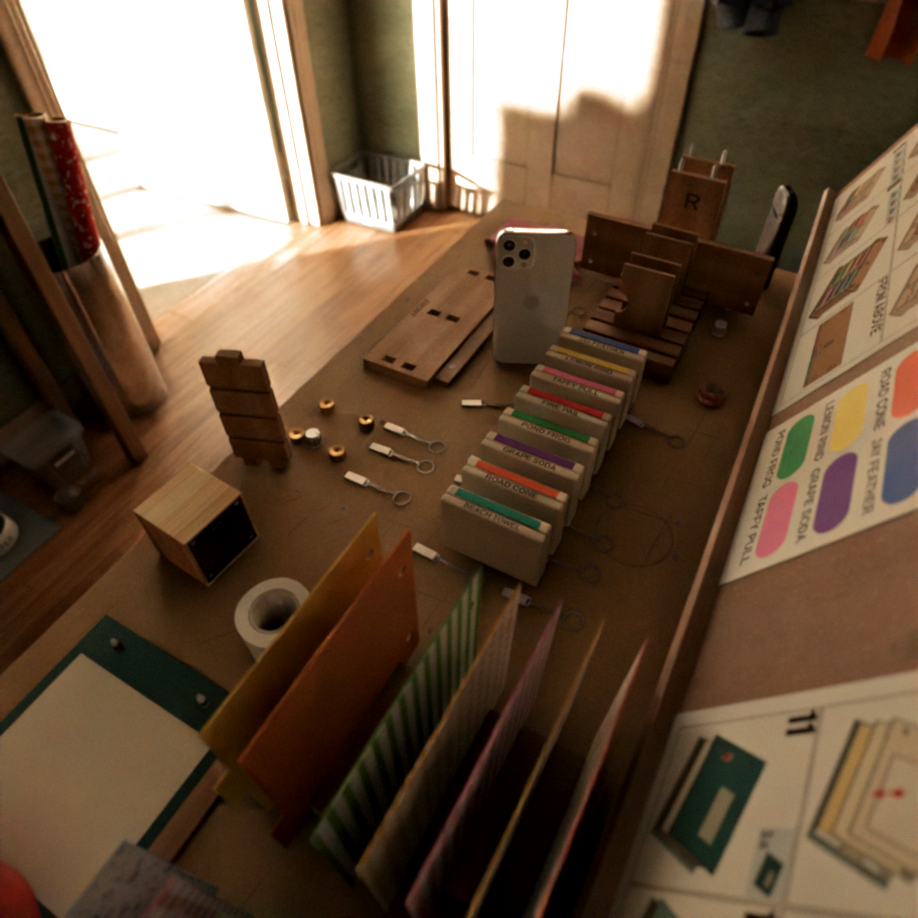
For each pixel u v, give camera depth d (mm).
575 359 618
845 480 354
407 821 320
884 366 398
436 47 2192
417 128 2441
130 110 2530
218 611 520
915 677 231
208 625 512
